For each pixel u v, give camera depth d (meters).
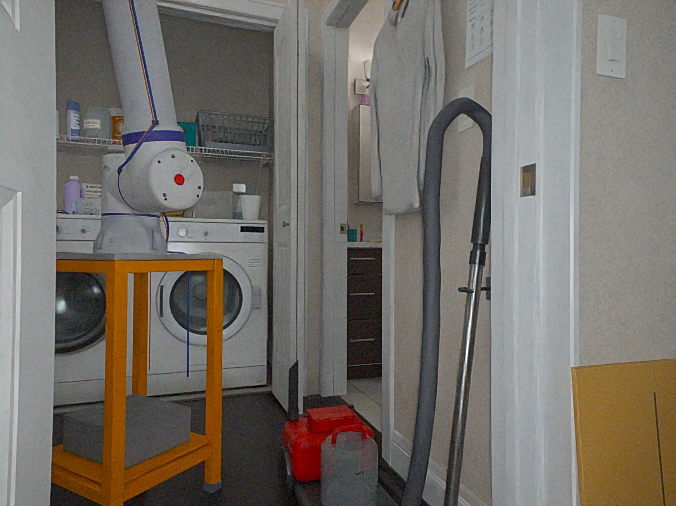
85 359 2.372
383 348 1.772
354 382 2.795
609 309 0.919
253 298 2.626
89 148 3.078
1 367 0.469
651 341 0.955
